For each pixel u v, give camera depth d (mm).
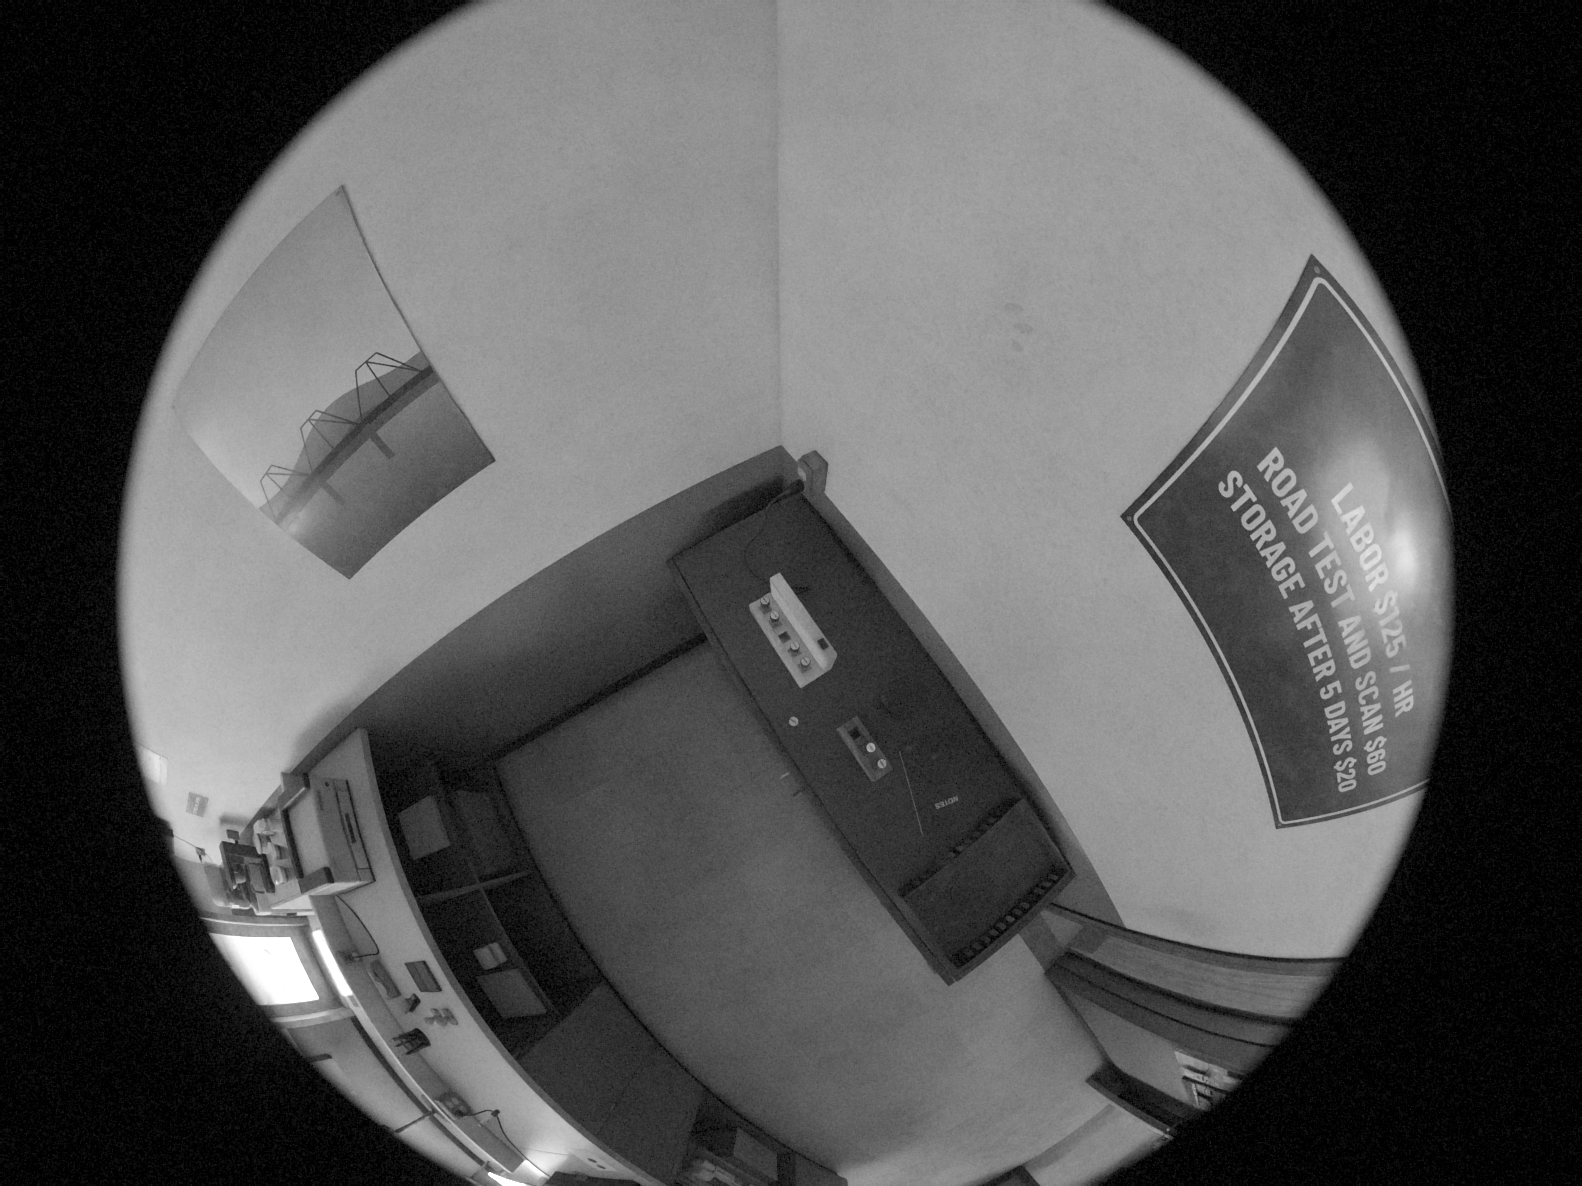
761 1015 1082
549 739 1627
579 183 286
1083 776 538
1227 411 156
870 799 763
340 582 465
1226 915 193
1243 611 204
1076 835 605
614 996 997
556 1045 533
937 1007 1059
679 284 524
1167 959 535
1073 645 469
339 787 591
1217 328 126
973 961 574
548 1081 356
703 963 1206
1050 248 217
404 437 413
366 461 380
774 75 221
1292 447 106
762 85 236
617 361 588
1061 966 1023
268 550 274
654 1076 681
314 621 446
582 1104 339
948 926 621
